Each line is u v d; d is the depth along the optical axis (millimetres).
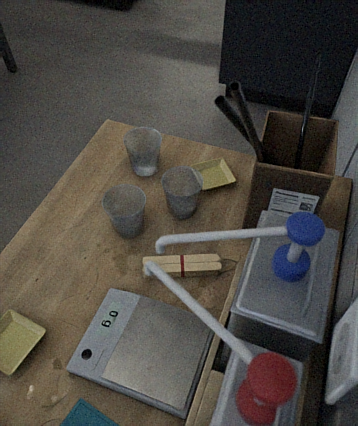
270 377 336
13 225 1985
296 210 736
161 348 663
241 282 498
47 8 3388
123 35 3131
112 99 2628
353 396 364
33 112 2539
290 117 759
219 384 593
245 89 2557
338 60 2220
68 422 627
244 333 509
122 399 648
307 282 496
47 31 3159
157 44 3052
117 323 700
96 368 652
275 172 678
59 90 2686
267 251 524
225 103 541
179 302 751
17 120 2489
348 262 750
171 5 3435
